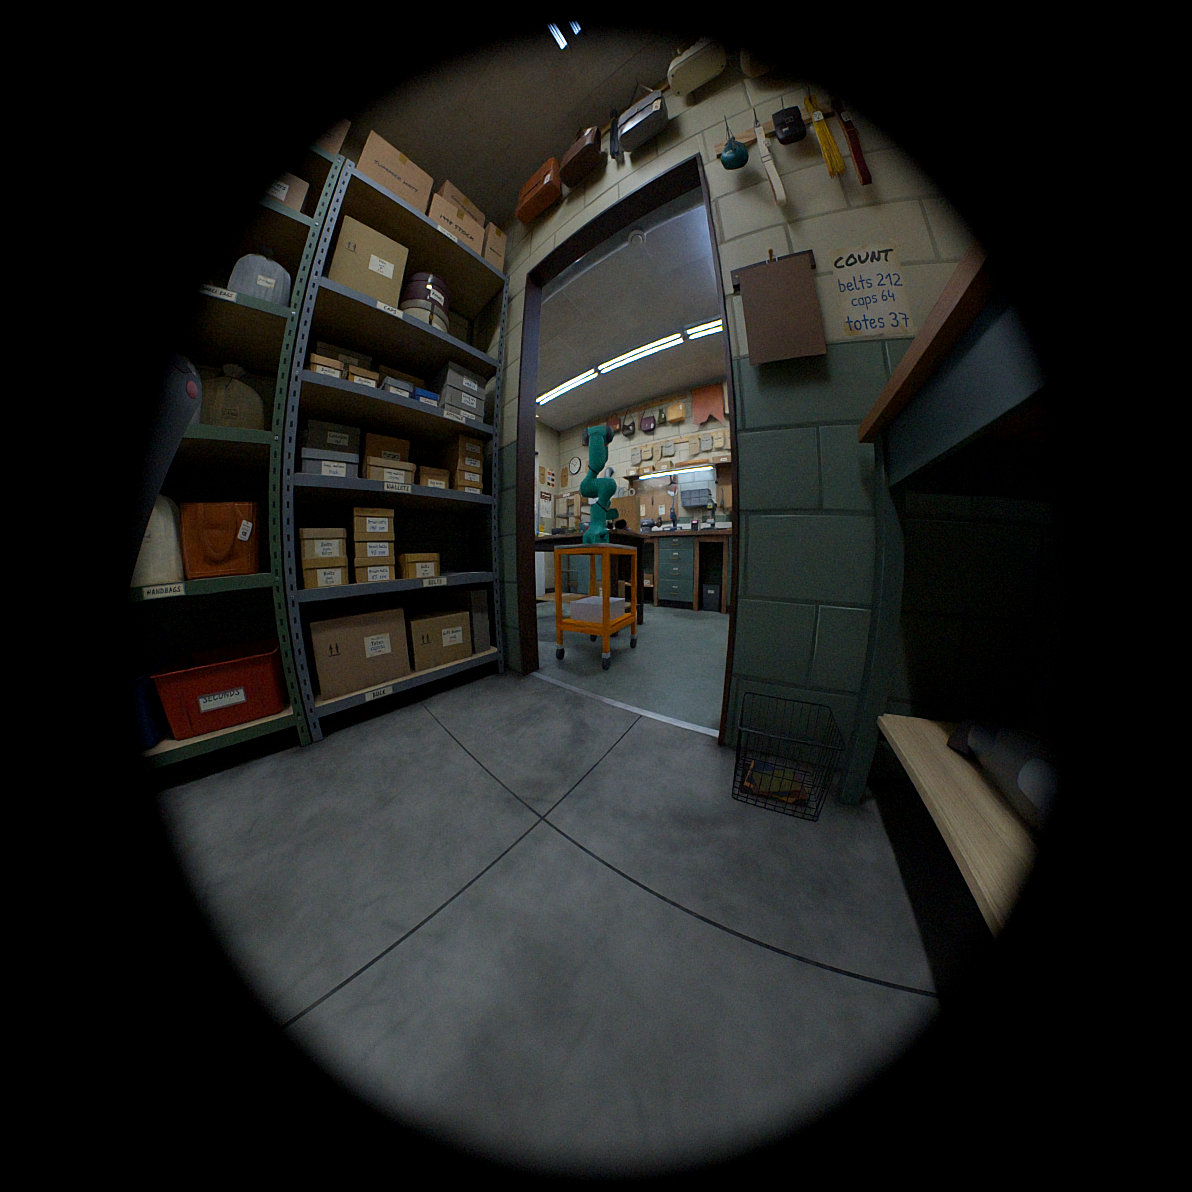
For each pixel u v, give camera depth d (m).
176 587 0.310
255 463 0.593
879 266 0.381
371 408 0.864
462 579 1.223
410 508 1.316
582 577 4.339
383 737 0.792
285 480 0.562
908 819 0.399
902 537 0.412
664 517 4.008
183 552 0.346
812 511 0.632
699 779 0.699
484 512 1.535
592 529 1.630
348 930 0.253
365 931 0.264
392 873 0.377
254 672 0.522
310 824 0.403
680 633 2.287
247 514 0.499
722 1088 0.138
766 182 0.485
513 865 0.456
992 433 0.257
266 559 0.731
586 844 0.519
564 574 5.349
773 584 0.718
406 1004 0.196
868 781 0.551
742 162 0.460
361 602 1.129
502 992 0.245
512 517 1.375
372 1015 0.167
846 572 0.593
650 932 0.341
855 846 0.397
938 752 0.305
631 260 1.678
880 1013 0.144
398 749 0.749
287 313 0.443
